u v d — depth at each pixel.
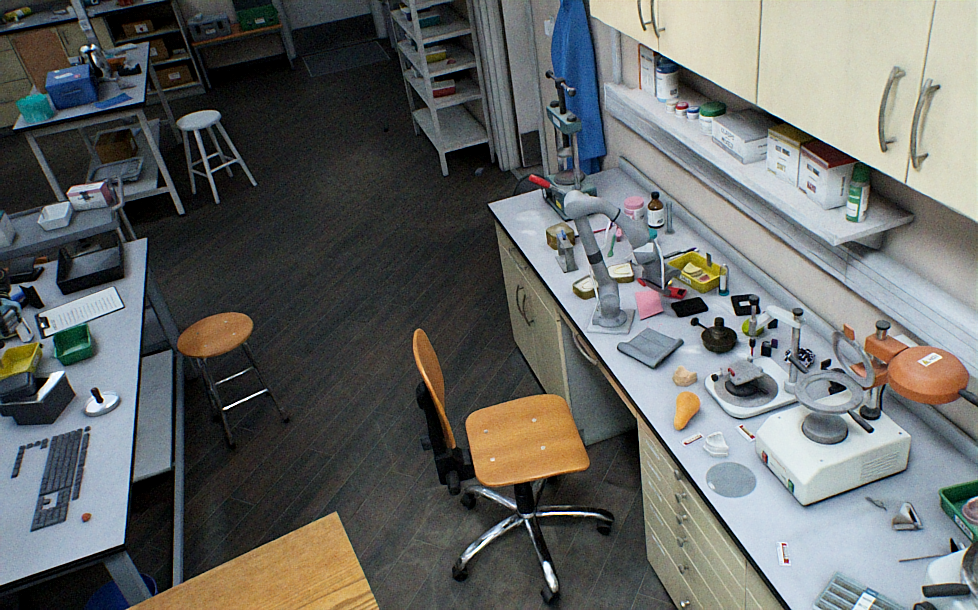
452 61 5.735
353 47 9.005
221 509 3.565
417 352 2.634
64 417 2.902
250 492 3.623
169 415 3.771
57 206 4.193
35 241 3.989
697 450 2.266
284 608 2.130
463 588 3.052
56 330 3.380
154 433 3.681
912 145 1.497
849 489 2.092
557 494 3.356
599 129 3.847
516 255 3.488
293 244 5.474
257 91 8.210
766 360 2.499
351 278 5.009
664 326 2.743
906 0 1.466
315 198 6.016
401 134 6.805
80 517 2.487
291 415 4.014
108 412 2.890
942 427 2.181
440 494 3.447
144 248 3.891
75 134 7.844
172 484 3.738
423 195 5.816
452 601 3.014
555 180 3.467
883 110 1.540
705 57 2.162
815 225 2.090
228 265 5.355
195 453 3.888
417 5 5.374
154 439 3.647
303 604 2.131
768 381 2.419
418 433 3.774
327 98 7.774
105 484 2.589
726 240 3.031
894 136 1.586
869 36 1.575
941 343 2.027
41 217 4.091
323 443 3.813
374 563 3.205
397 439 3.762
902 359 1.894
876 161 1.653
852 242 2.284
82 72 5.695
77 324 3.399
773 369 2.462
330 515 2.364
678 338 2.680
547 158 4.842
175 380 4.390
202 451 3.892
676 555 2.585
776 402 2.346
